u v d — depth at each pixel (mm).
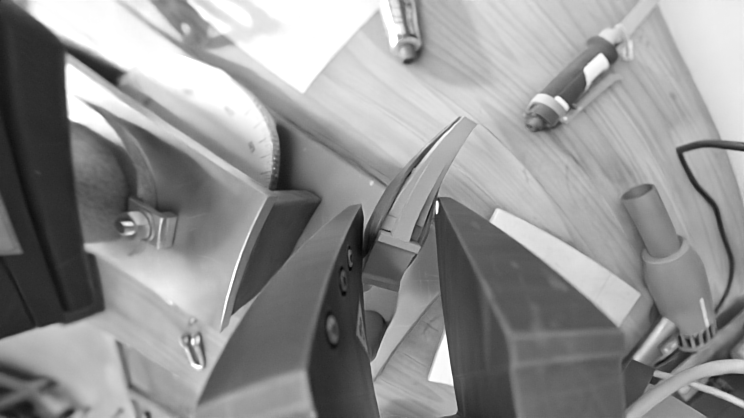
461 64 69
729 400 155
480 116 117
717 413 1764
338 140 88
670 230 187
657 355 300
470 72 78
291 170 75
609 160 168
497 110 115
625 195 183
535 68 83
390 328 207
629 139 151
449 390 312
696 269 208
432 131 117
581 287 256
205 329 122
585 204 200
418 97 86
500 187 173
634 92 105
